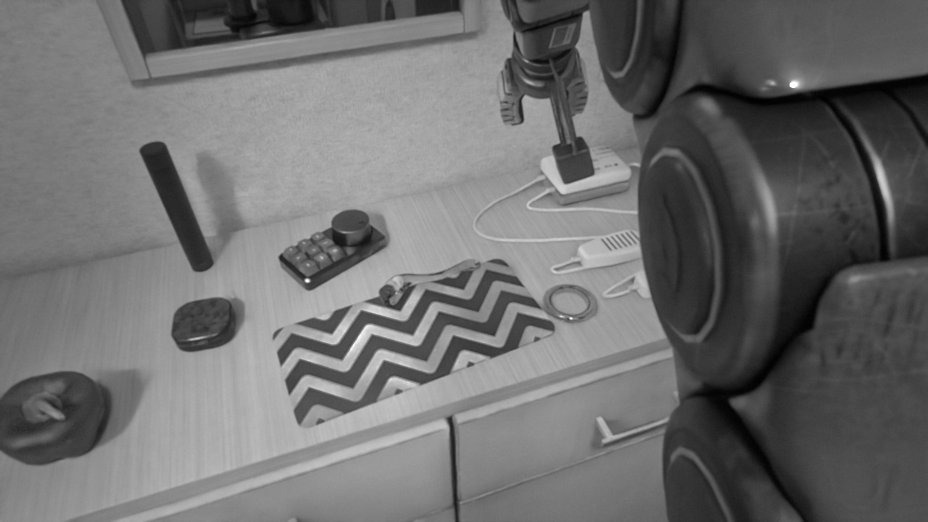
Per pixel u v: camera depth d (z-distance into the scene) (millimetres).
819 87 82
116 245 749
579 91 492
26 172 655
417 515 684
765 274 79
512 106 506
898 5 85
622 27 112
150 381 598
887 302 76
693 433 106
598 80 836
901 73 82
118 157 679
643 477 847
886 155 79
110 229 732
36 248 716
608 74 134
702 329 96
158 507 527
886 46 83
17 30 569
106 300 685
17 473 524
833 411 78
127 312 671
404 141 793
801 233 77
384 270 718
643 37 108
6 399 499
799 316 80
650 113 124
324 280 697
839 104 84
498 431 622
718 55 90
